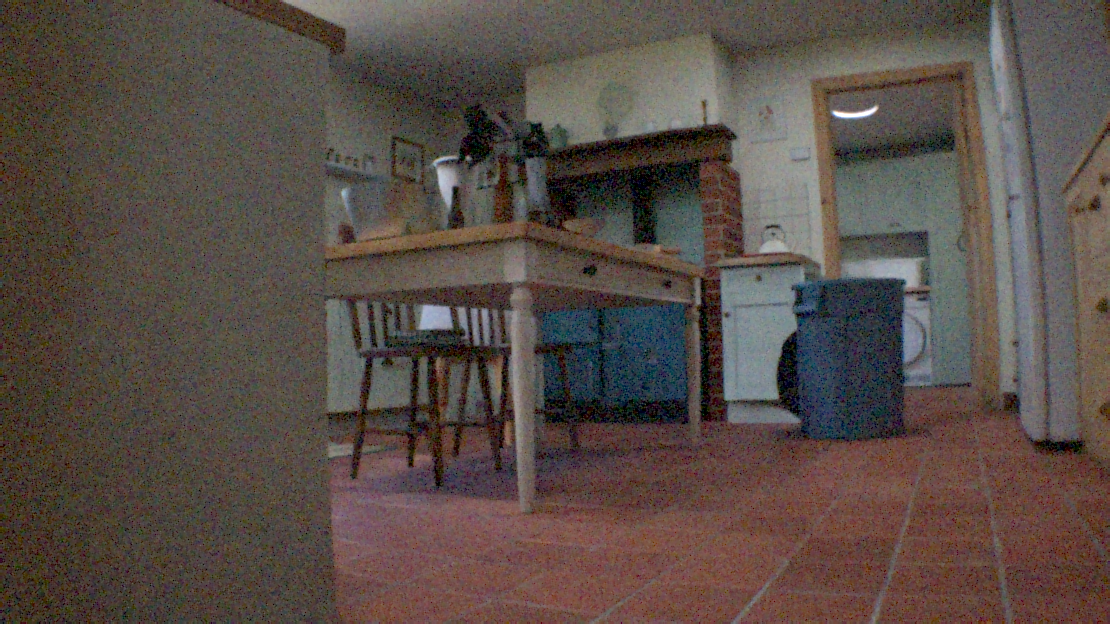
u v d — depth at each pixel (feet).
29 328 2.299
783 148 15.940
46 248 2.366
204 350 2.959
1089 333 7.118
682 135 15.059
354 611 4.054
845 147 24.460
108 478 2.530
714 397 14.929
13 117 2.249
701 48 15.342
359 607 4.128
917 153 24.197
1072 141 8.203
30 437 2.274
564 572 4.846
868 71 15.110
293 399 3.369
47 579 2.267
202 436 2.921
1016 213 9.315
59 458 2.364
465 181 9.465
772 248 14.951
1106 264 5.979
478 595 4.389
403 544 5.648
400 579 4.720
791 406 13.025
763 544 5.300
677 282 10.448
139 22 2.695
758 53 16.233
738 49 16.236
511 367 16.596
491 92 18.885
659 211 17.188
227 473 3.015
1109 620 3.054
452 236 7.153
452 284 7.293
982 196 13.942
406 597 4.336
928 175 22.239
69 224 2.448
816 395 11.307
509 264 6.926
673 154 15.358
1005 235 13.771
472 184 9.541
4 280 2.223
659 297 9.850
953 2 13.293
